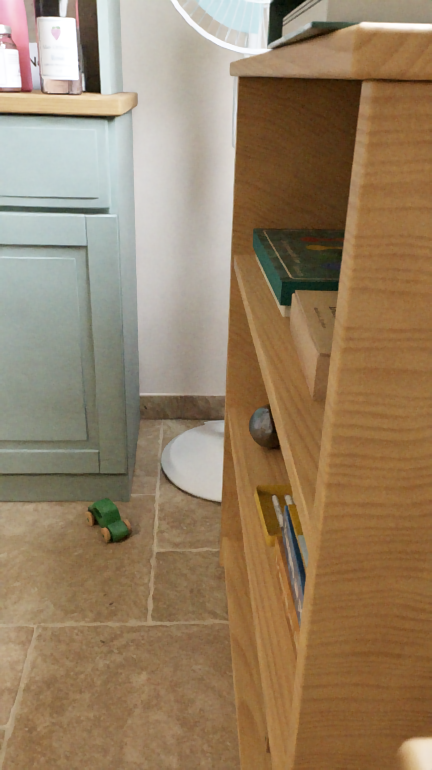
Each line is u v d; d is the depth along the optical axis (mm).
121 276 1320
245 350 1149
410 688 437
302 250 913
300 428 543
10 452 1458
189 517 1510
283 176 1023
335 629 411
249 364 1161
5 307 1315
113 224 1250
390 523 377
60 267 1284
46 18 1120
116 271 1290
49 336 1346
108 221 1247
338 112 987
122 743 998
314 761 466
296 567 679
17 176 1205
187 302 1795
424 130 284
